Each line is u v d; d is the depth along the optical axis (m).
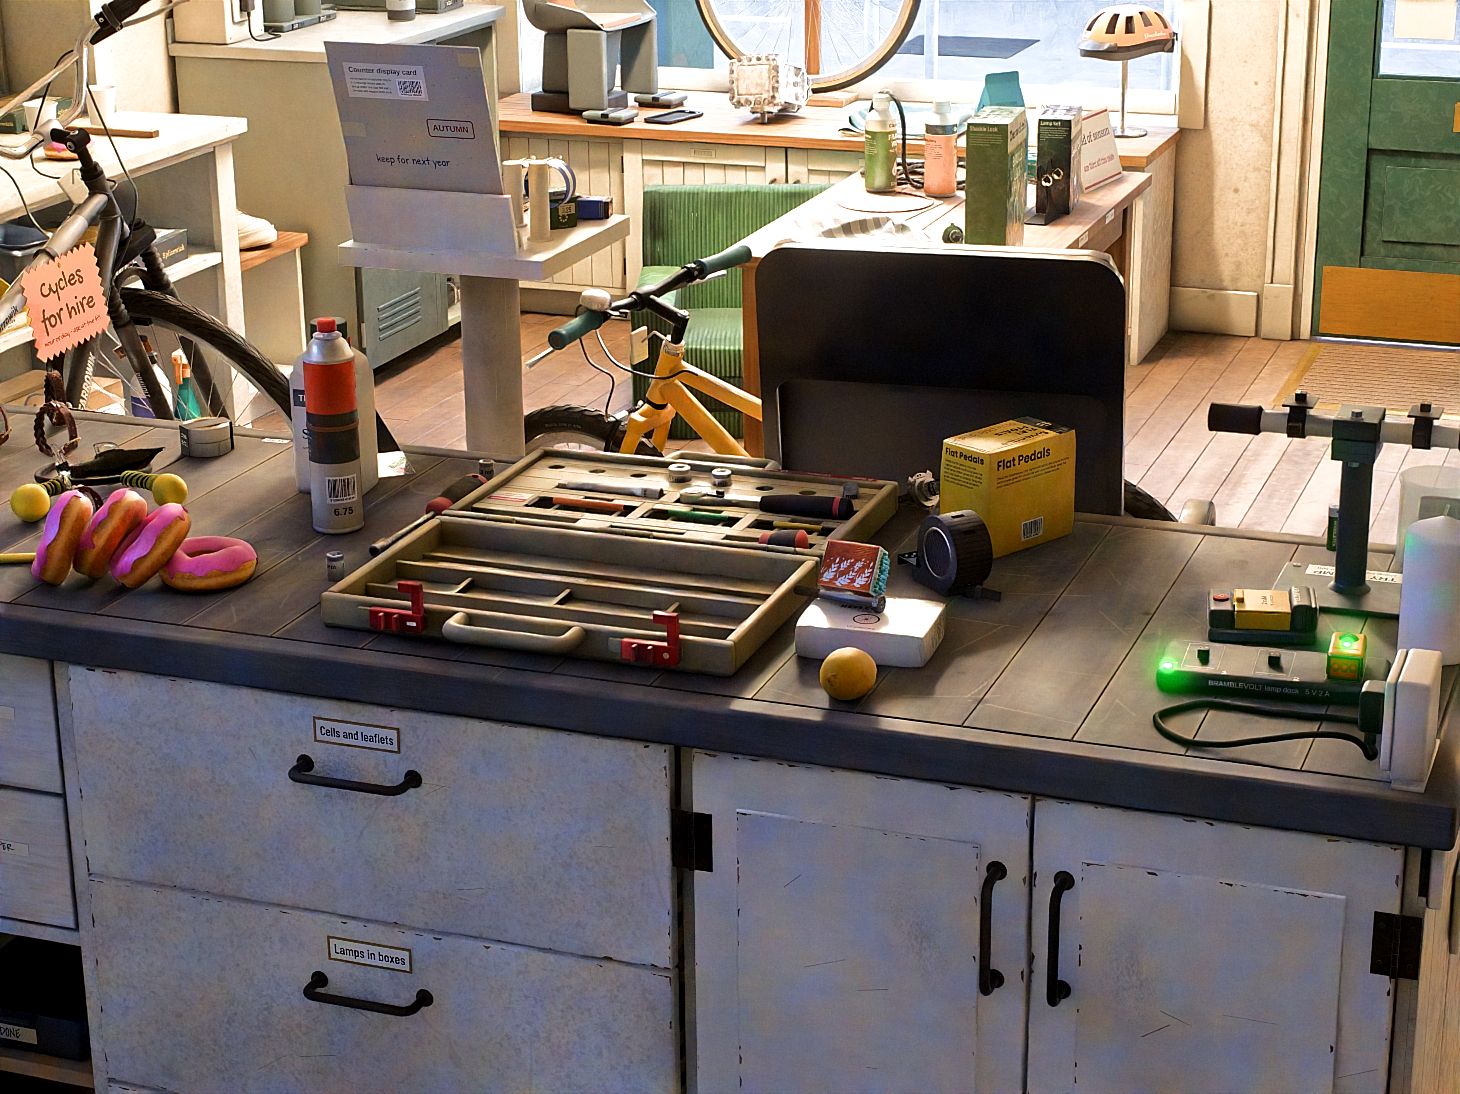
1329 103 7.056
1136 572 2.869
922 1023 2.562
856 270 3.181
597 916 2.658
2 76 6.060
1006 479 2.894
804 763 2.528
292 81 6.624
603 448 4.844
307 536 3.010
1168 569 2.877
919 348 3.209
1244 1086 2.464
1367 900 2.370
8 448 3.345
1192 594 2.803
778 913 2.580
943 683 2.575
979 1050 2.554
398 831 2.710
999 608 2.769
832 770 2.517
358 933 2.767
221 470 3.250
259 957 2.822
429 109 3.274
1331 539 2.923
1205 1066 2.471
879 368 3.235
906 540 2.976
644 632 2.612
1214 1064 2.467
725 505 3.007
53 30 5.997
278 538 3.005
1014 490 2.907
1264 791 2.356
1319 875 2.379
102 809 2.834
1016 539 2.930
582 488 3.063
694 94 7.790
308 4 6.996
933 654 2.648
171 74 6.740
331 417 2.971
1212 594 2.702
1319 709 2.506
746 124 7.312
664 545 2.859
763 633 2.664
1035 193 5.555
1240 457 6.274
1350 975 2.398
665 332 6.364
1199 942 2.435
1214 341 7.266
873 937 2.552
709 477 3.101
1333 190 7.121
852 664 2.510
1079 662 2.624
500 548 2.931
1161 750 2.419
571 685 2.580
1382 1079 2.418
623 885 2.636
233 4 6.653
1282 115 7.091
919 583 2.843
